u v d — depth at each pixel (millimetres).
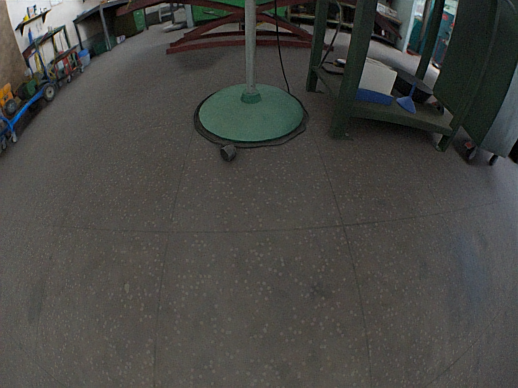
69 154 597
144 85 914
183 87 839
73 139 663
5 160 693
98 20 2171
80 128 714
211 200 456
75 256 355
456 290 281
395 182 489
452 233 376
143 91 862
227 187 478
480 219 390
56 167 556
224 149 503
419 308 283
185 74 950
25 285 272
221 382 242
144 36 2489
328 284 340
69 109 912
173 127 636
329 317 304
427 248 362
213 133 590
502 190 475
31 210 427
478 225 378
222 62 1043
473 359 149
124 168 526
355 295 323
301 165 521
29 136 816
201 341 283
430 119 523
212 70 960
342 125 551
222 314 313
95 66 1652
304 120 650
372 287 328
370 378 223
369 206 442
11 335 159
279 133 575
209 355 269
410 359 224
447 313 256
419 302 291
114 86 993
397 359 232
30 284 280
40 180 518
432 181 495
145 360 251
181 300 325
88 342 246
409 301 297
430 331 246
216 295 333
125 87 943
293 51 1223
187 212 437
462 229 379
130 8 888
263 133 564
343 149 564
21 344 164
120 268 352
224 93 700
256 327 300
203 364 259
